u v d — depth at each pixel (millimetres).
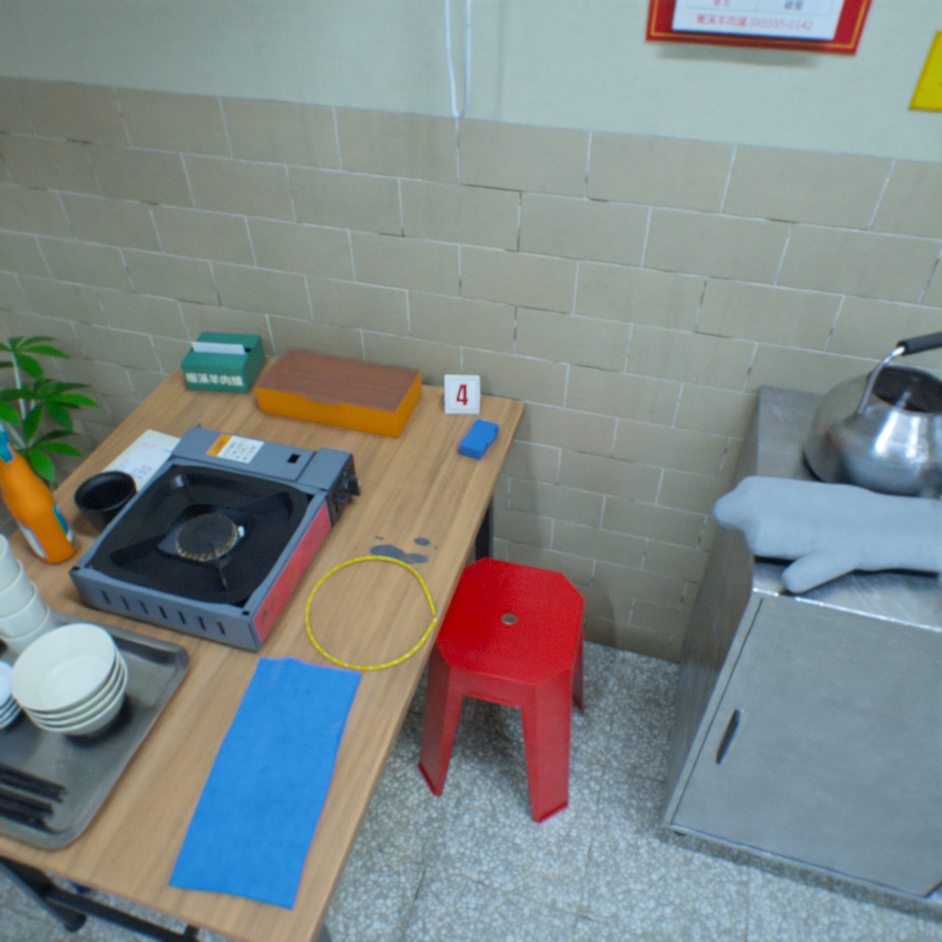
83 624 951
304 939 789
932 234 1061
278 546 1070
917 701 1037
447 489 1270
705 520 1537
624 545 1653
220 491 1170
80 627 951
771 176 1072
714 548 1512
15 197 1511
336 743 936
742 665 1097
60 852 855
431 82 1126
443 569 1146
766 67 988
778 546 978
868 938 1433
